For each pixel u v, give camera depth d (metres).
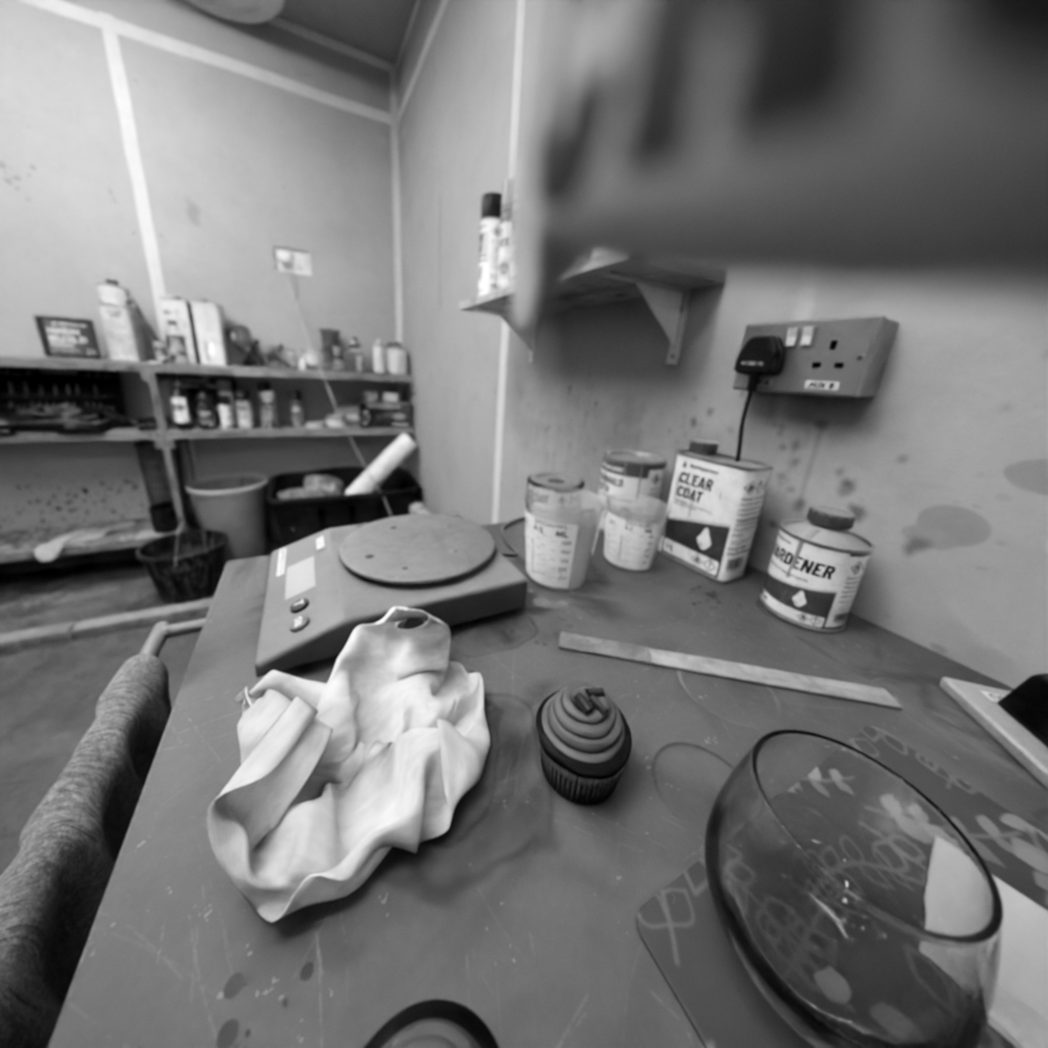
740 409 0.579
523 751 0.277
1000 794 0.267
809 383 0.457
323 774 0.246
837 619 0.427
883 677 0.370
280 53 1.860
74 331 1.652
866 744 0.296
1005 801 0.262
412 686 0.296
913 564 0.424
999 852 0.231
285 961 0.174
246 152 1.905
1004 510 0.365
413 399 2.334
